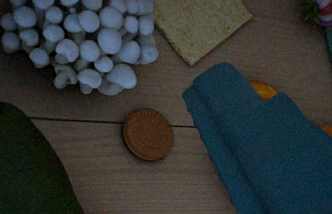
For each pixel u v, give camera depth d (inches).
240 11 25.93
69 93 20.67
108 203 20.12
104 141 20.78
